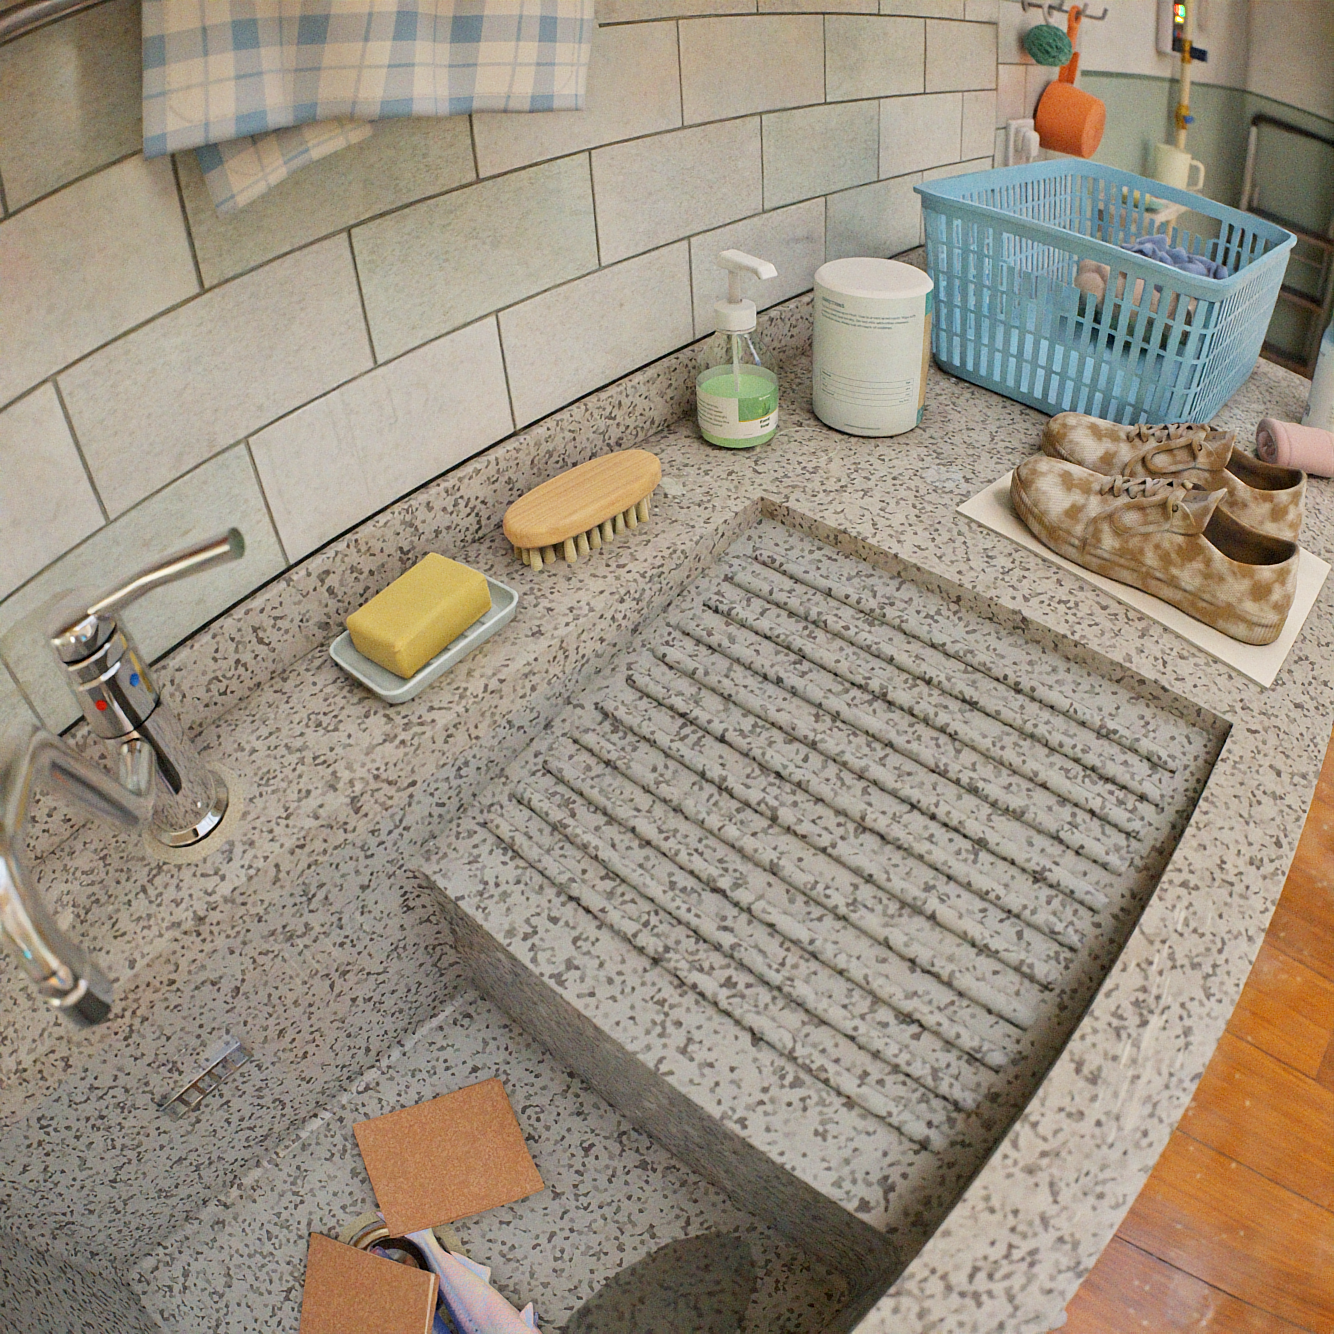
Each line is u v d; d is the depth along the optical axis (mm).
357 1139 554
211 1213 501
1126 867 472
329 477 540
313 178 420
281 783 495
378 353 523
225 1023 470
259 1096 515
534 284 593
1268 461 716
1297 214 2270
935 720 553
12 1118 342
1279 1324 820
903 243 934
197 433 447
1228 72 1870
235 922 450
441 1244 505
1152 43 1307
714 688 597
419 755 520
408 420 569
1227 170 2226
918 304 658
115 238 344
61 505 392
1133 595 582
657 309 700
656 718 594
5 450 347
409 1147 551
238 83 285
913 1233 376
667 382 736
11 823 220
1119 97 1278
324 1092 568
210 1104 479
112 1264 431
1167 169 1460
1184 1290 908
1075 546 598
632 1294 485
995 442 736
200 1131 477
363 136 379
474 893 534
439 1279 439
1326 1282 845
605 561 630
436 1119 570
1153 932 403
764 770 558
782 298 818
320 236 446
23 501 370
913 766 543
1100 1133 333
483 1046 621
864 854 513
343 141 375
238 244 407
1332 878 1382
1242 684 522
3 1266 300
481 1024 635
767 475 702
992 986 452
